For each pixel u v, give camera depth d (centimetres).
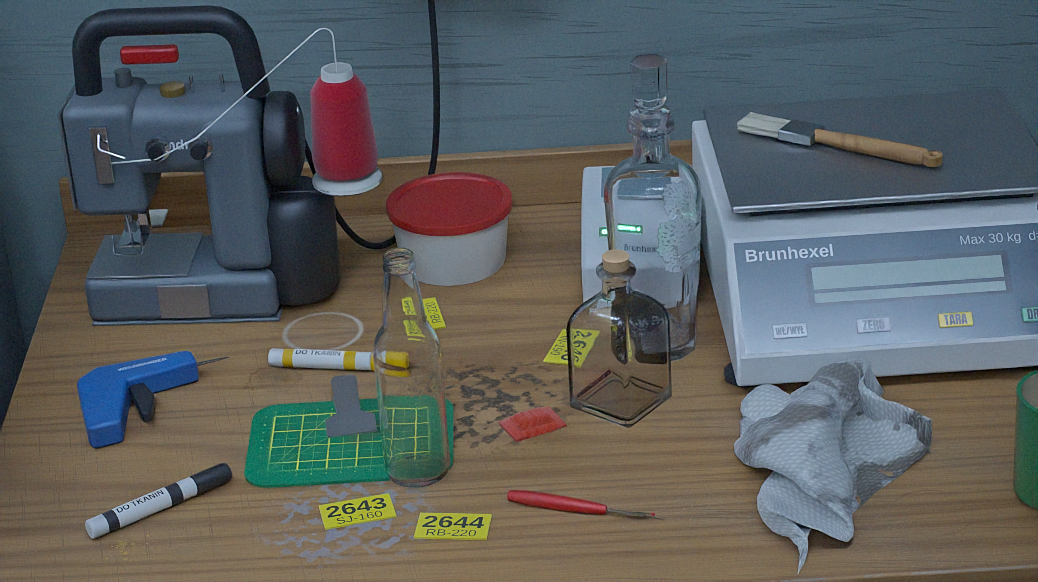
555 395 198.3
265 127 204.9
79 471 191.5
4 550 181.5
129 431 196.9
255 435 194.5
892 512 179.4
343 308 214.8
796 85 228.6
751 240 197.8
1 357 228.6
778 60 227.3
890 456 185.9
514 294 215.4
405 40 225.2
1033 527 176.5
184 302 212.3
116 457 193.2
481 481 186.7
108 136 205.3
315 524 182.3
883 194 199.6
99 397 197.7
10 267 236.6
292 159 206.1
